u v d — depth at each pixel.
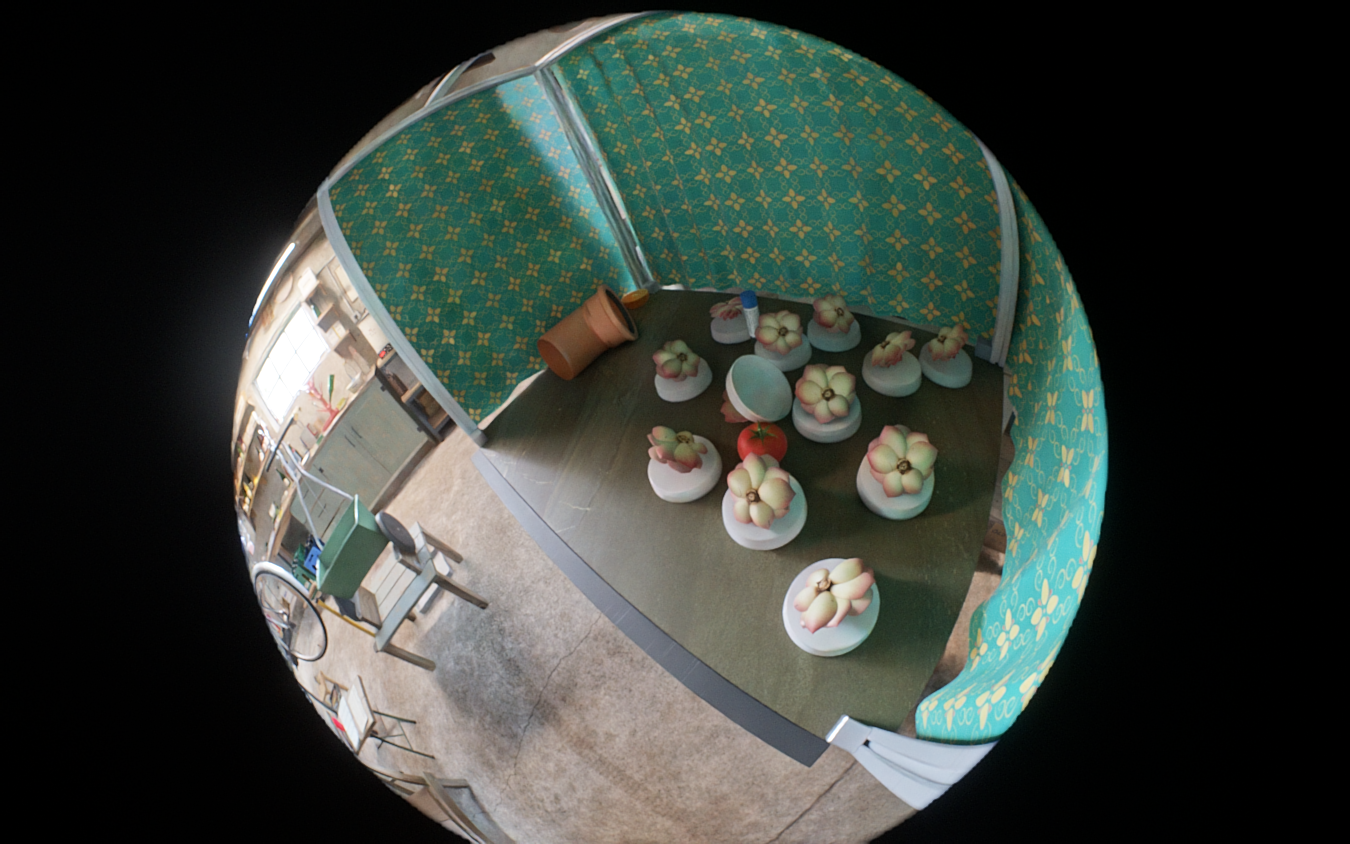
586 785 0.757
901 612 0.259
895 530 0.312
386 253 0.435
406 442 2.311
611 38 0.279
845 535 0.332
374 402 2.006
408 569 1.203
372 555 1.040
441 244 0.518
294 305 1.389
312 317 1.634
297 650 1.427
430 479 2.246
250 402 1.102
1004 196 0.165
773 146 0.410
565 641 1.164
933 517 0.301
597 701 0.978
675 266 0.814
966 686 0.139
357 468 2.010
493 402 0.744
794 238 0.545
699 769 0.738
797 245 0.554
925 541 0.290
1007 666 0.102
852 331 0.498
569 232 0.705
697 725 0.844
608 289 0.687
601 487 0.491
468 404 0.712
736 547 0.369
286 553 1.709
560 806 0.695
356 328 2.069
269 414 1.499
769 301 0.666
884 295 0.498
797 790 0.594
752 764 0.706
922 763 0.069
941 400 0.382
